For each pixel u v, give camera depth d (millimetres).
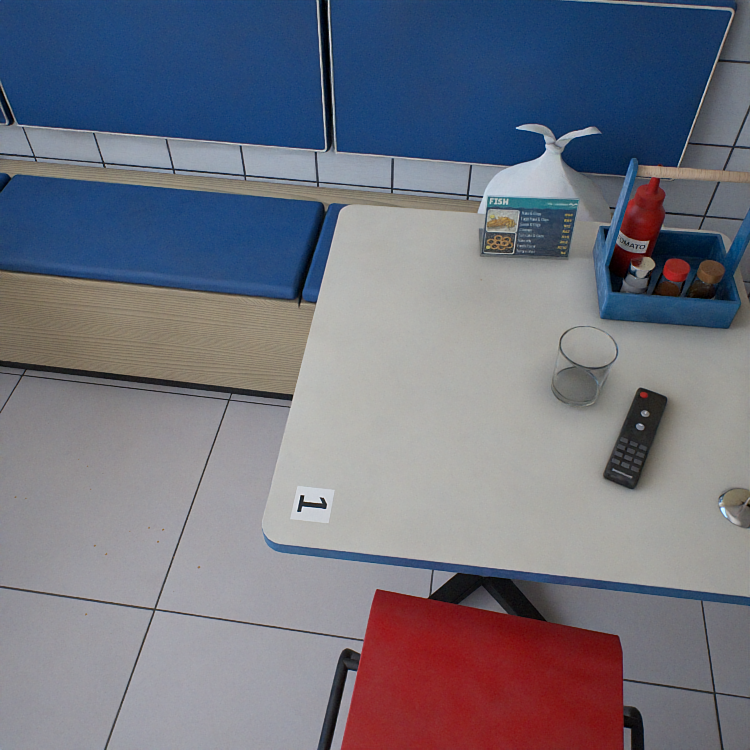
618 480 974
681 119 1653
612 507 960
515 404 1071
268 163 1974
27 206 1853
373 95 1720
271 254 1733
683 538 931
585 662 1120
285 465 1003
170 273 1691
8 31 1735
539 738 1053
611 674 1109
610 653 1130
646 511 956
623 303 1152
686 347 1143
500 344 1147
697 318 1158
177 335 1850
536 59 1600
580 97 1649
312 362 1124
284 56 1680
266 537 937
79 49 1743
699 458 1010
